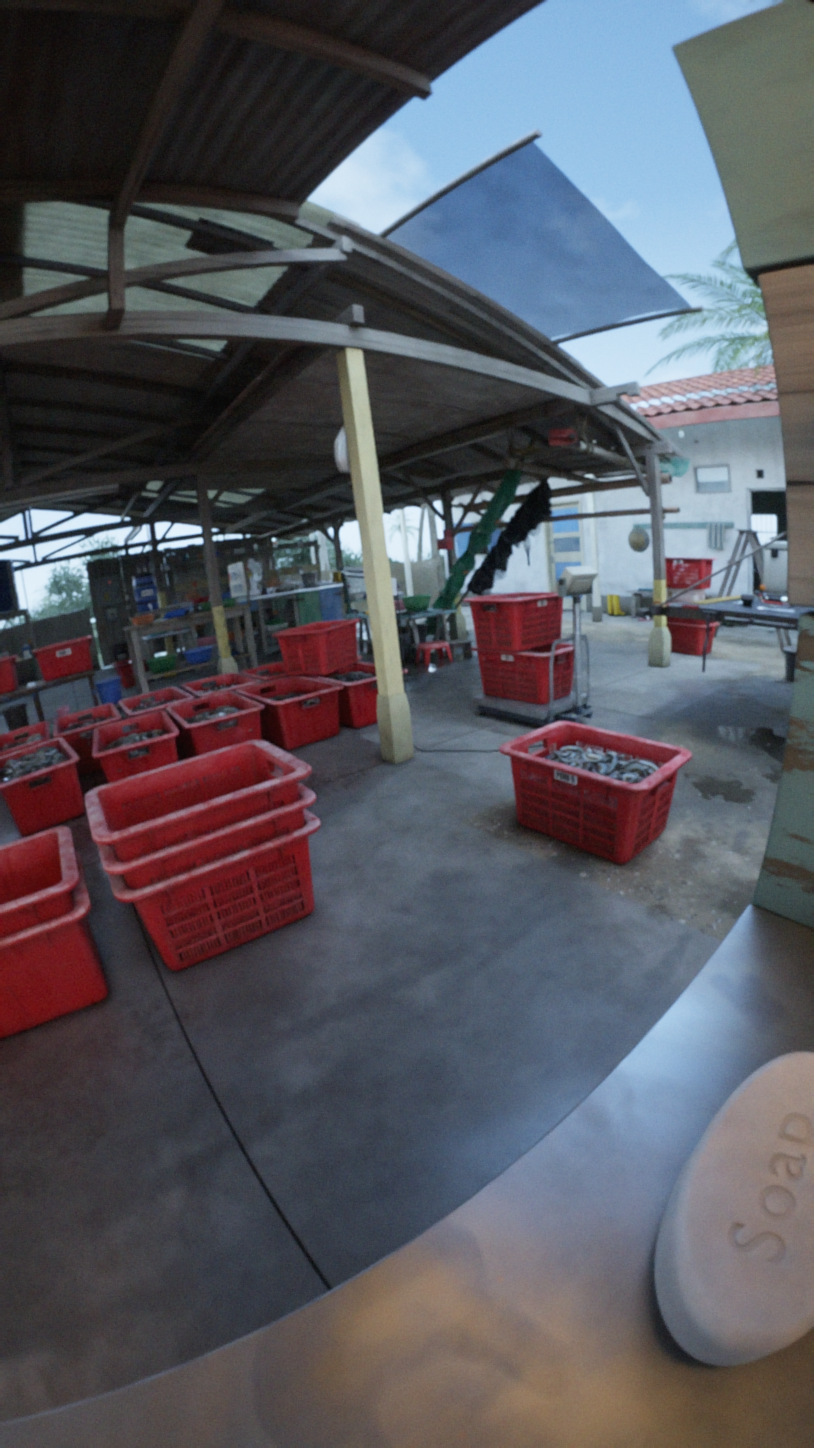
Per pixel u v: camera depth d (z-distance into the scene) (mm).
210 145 986
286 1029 1139
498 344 2822
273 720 3100
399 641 5405
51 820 2339
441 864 1785
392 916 1538
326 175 1280
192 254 1939
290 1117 901
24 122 599
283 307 2365
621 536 7729
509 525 4946
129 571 8699
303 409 3414
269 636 9680
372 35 577
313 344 1956
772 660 4315
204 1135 852
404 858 1848
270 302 2473
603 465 4155
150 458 5530
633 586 7867
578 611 2765
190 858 1278
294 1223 676
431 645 5150
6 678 3969
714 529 6297
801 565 166
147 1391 61
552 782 1787
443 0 446
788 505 161
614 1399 56
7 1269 496
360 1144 835
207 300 2338
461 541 10410
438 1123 867
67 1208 649
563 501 8395
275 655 7070
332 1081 987
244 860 1372
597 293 2034
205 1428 54
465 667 4913
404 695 2657
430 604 12023
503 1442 51
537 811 1868
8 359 2710
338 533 7942
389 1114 898
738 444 5582
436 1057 1028
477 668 4820
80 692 6542
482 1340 78
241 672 4109
